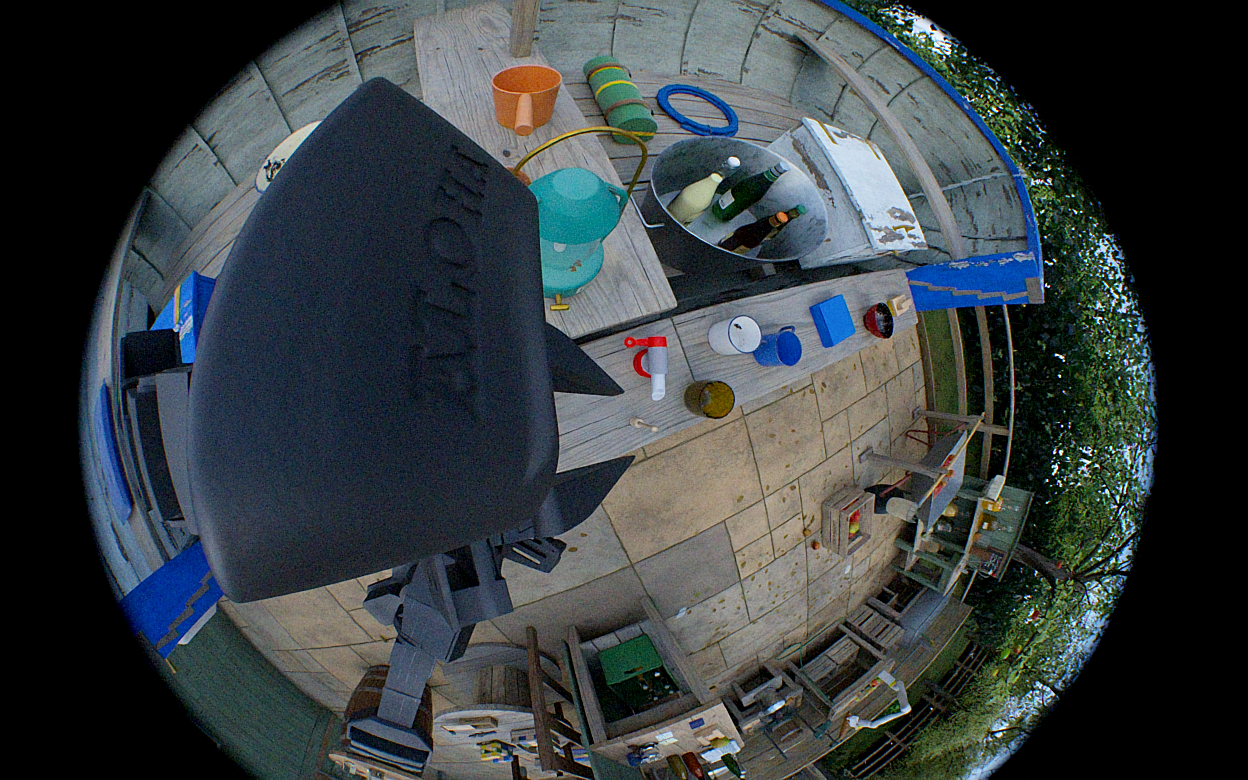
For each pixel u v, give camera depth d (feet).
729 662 6.728
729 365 2.144
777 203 2.303
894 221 1.940
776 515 6.082
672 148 1.589
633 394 1.999
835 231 2.204
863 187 1.788
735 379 2.172
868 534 6.138
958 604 6.408
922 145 2.486
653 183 1.597
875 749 11.123
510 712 3.259
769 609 6.651
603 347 1.910
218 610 2.532
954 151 2.032
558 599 5.099
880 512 5.906
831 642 8.326
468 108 1.066
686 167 2.001
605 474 0.471
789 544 6.363
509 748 3.295
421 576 0.782
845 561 7.272
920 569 8.083
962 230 2.710
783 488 6.014
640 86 2.082
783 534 6.243
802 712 6.276
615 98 1.736
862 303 2.468
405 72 1.215
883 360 6.507
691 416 2.123
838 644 7.370
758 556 6.143
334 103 1.068
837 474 6.465
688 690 5.642
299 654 3.632
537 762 5.936
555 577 5.019
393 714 0.540
